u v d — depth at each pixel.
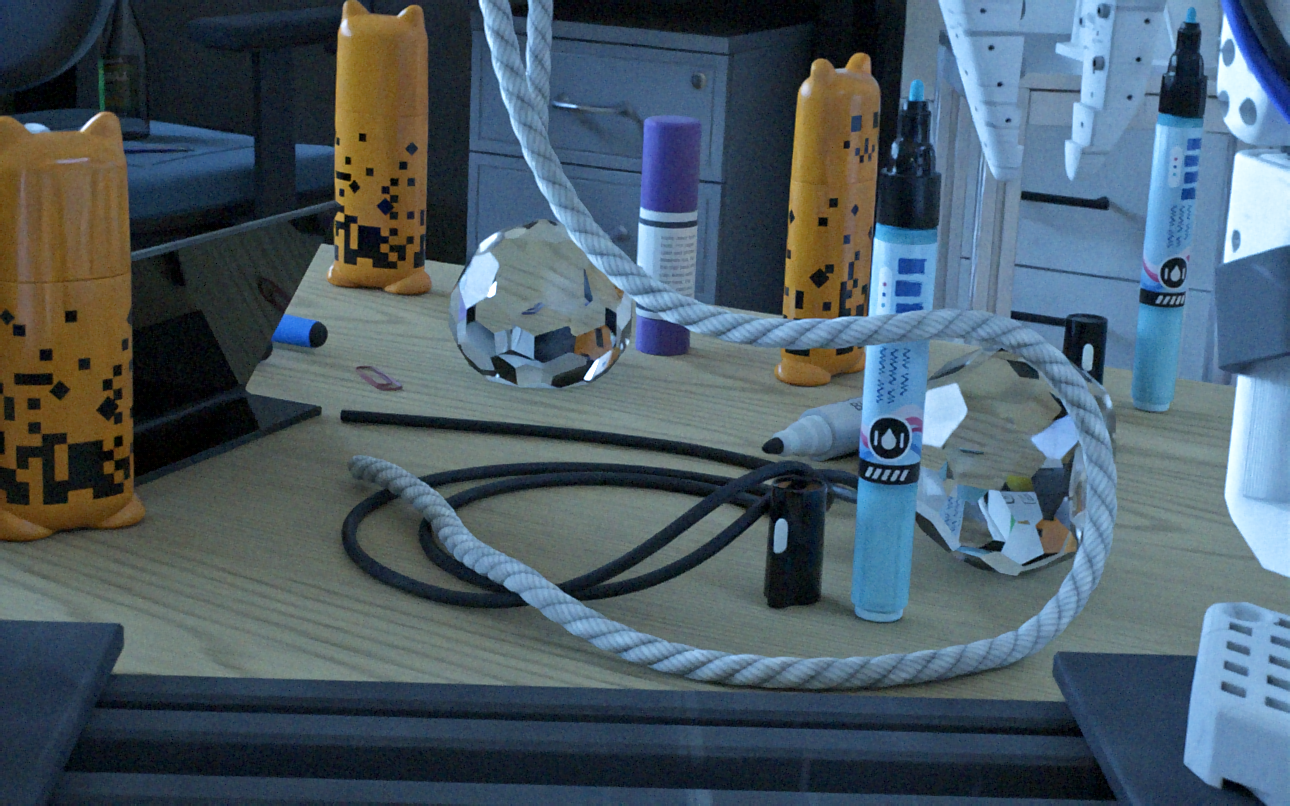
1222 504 0.715
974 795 0.451
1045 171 3.038
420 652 0.571
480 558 0.604
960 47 0.610
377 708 0.463
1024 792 0.451
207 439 0.725
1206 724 0.426
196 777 0.425
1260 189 0.462
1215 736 0.424
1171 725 0.452
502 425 0.753
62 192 0.615
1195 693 0.431
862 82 0.813
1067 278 3.054
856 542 0.601
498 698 0.466
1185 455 0.765
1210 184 2.942
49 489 0.633
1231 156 2.807
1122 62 0.613
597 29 3.169
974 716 0.468
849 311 0.829
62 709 0.437
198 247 0.685
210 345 0.735
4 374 0.624
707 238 3.164
